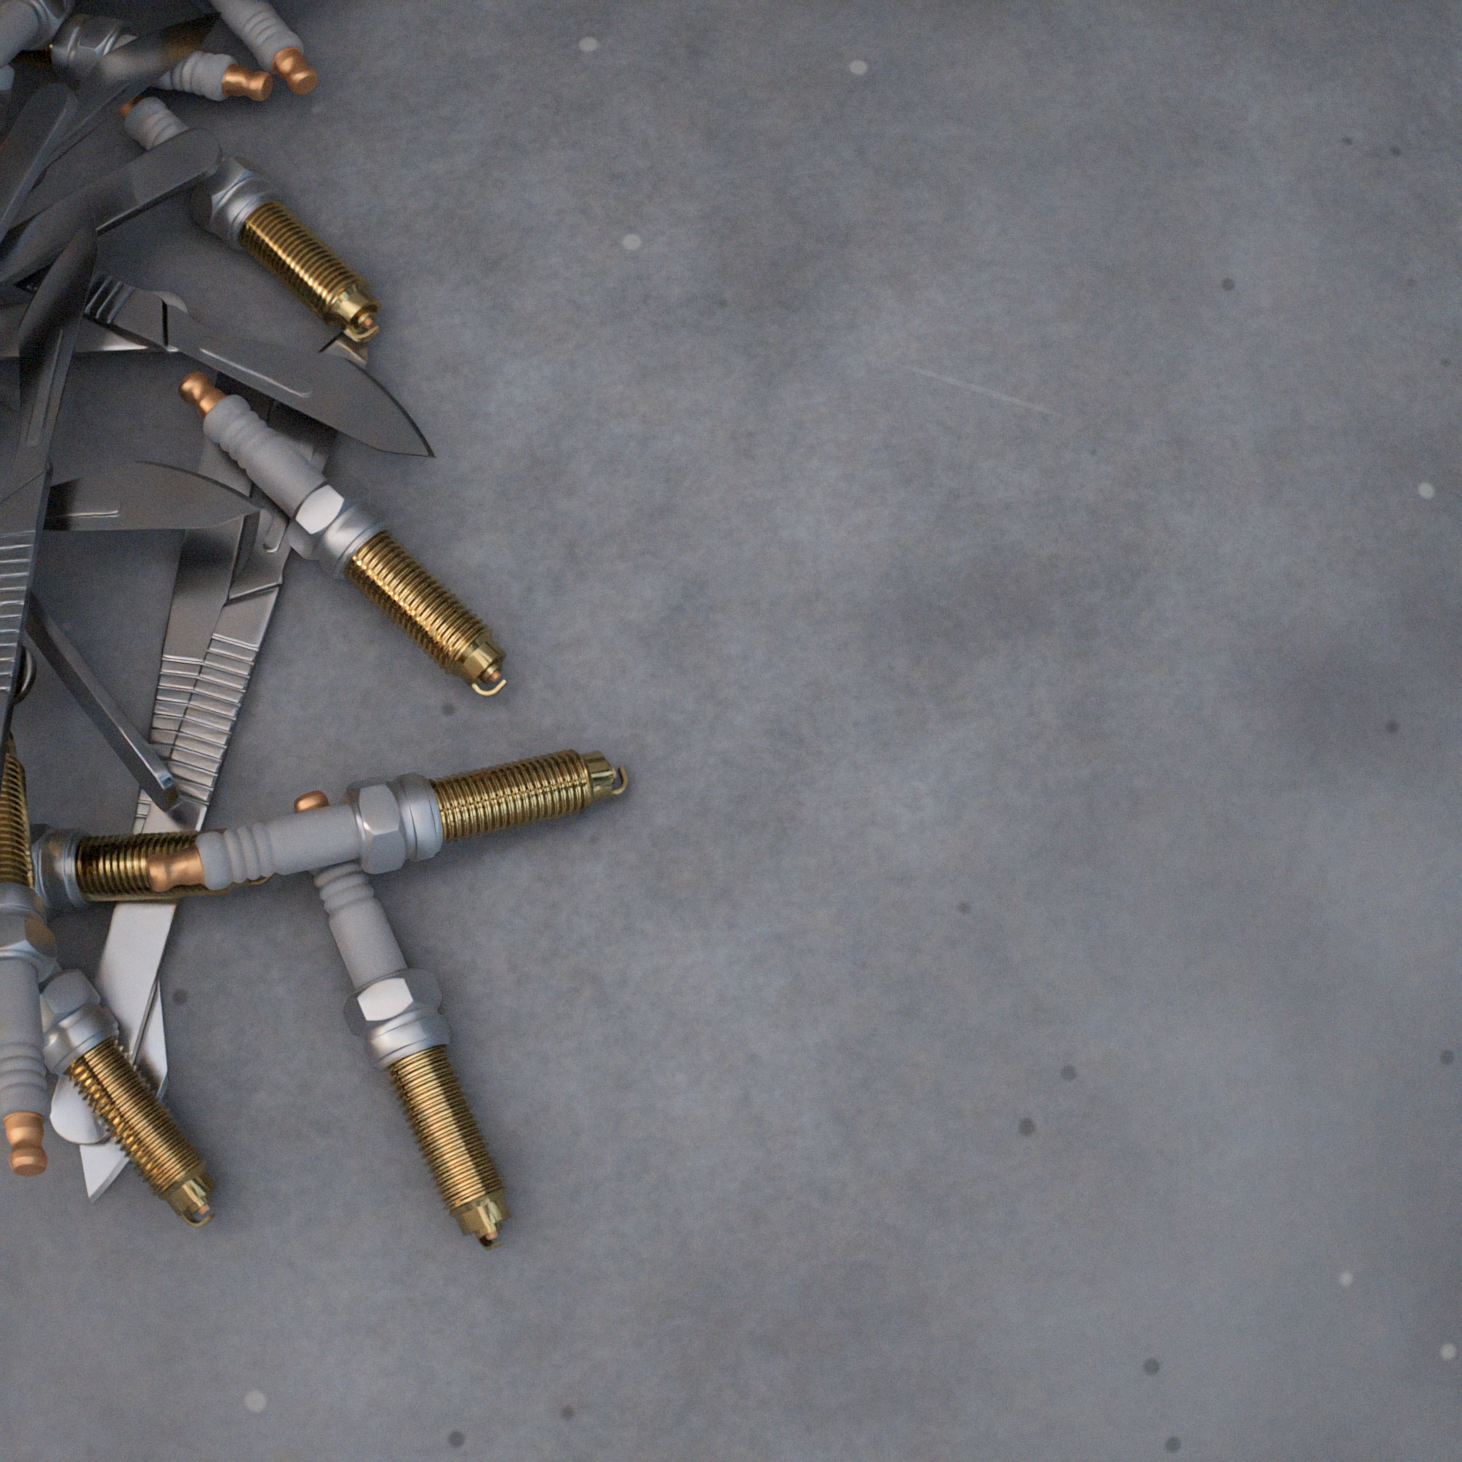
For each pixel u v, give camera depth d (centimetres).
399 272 35.4
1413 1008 32.0
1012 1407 30.2
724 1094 31.5
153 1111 30.0
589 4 37.0
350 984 31.9
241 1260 30.7
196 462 34.4
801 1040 31.8
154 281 35.3
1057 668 33.5
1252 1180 31.2
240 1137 31.2
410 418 33.5
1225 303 35.4
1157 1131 31.4
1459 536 34.3
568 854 32.6
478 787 31.3
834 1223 31.0
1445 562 34.1
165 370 34.8
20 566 30.7
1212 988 32.1
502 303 35.2
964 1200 31.1
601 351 35.0
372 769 32.9
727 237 35.6
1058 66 36.8
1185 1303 30.7
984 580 33.9
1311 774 33.0
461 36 36.8
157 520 31.9
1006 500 34.3
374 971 30.8
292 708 33.2
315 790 32.8
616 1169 31.2
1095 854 32.6
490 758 33.0
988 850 32.6
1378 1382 30.3
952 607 33.8
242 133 36.2
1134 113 36.5
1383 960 32.2
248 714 33.1
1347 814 32.9
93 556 33.9
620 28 36.9
